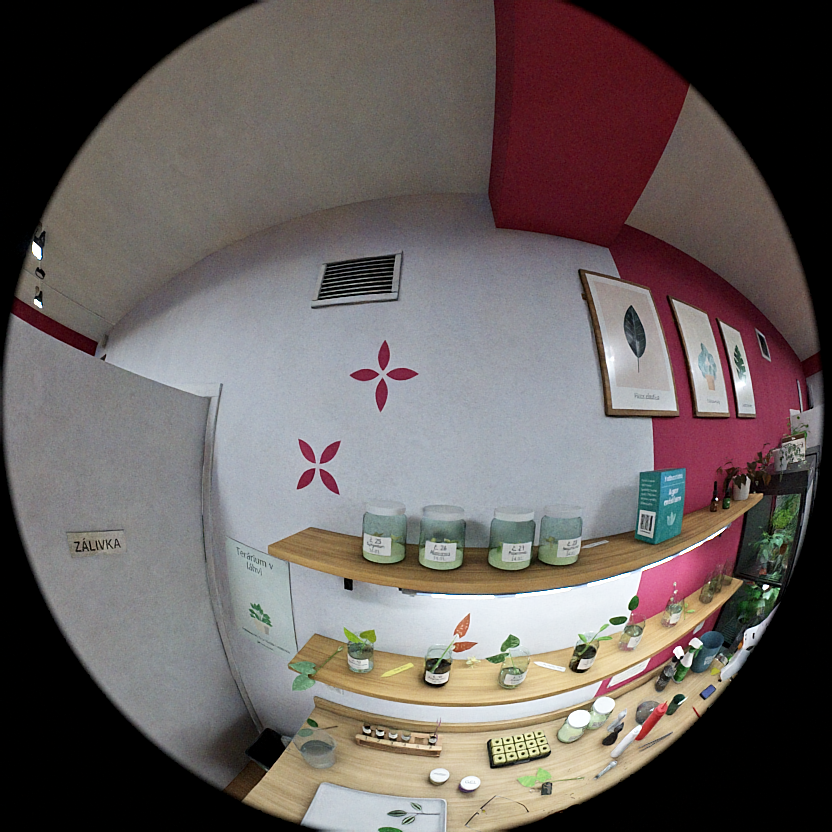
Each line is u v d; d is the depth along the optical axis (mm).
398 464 599
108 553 213
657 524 336
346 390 657
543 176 462
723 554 302
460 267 688
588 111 209
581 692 337
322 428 645
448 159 622
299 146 529
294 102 346
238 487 649
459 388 615
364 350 673
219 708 285
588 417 551
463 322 649
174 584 428
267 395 694
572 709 303
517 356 610
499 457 568
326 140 528
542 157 403
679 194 338
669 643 201
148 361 906
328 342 696
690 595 316
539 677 329
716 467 411
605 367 551
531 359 603
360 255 735
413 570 402
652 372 521
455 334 645
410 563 433
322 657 421
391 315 684
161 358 871
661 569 402
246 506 633
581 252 648
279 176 640
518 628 462
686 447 466
